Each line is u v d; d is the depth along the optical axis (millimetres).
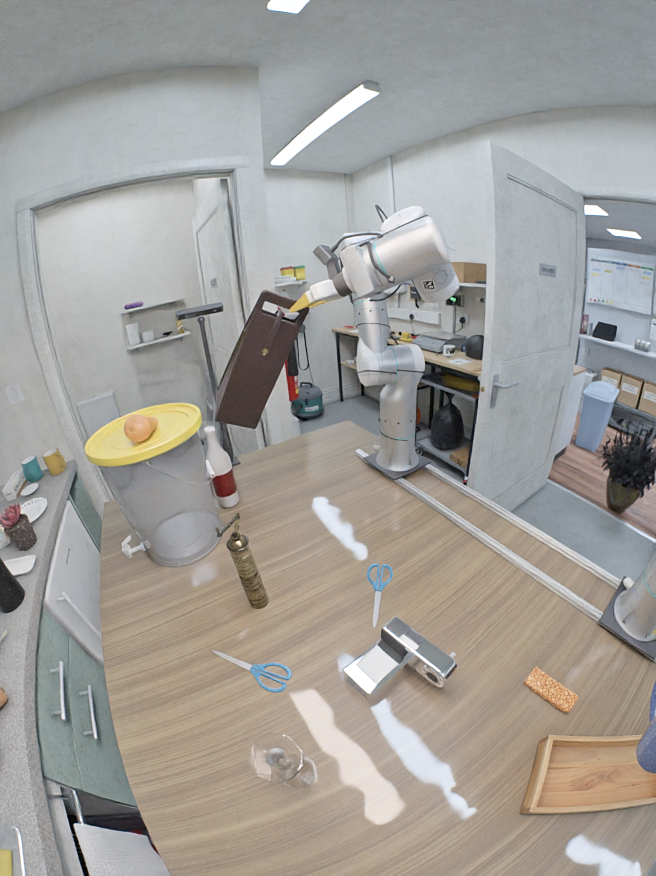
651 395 2429
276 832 271
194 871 166
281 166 2563
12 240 786
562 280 1426
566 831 171
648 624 436
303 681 547
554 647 529
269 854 228
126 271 2370
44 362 1067
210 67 832
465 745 396
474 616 643
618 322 2726
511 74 857
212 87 904
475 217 2026
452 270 647
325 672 564
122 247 2261
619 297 2597
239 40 673
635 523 1708
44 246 1856
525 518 1962
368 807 316
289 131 1802
